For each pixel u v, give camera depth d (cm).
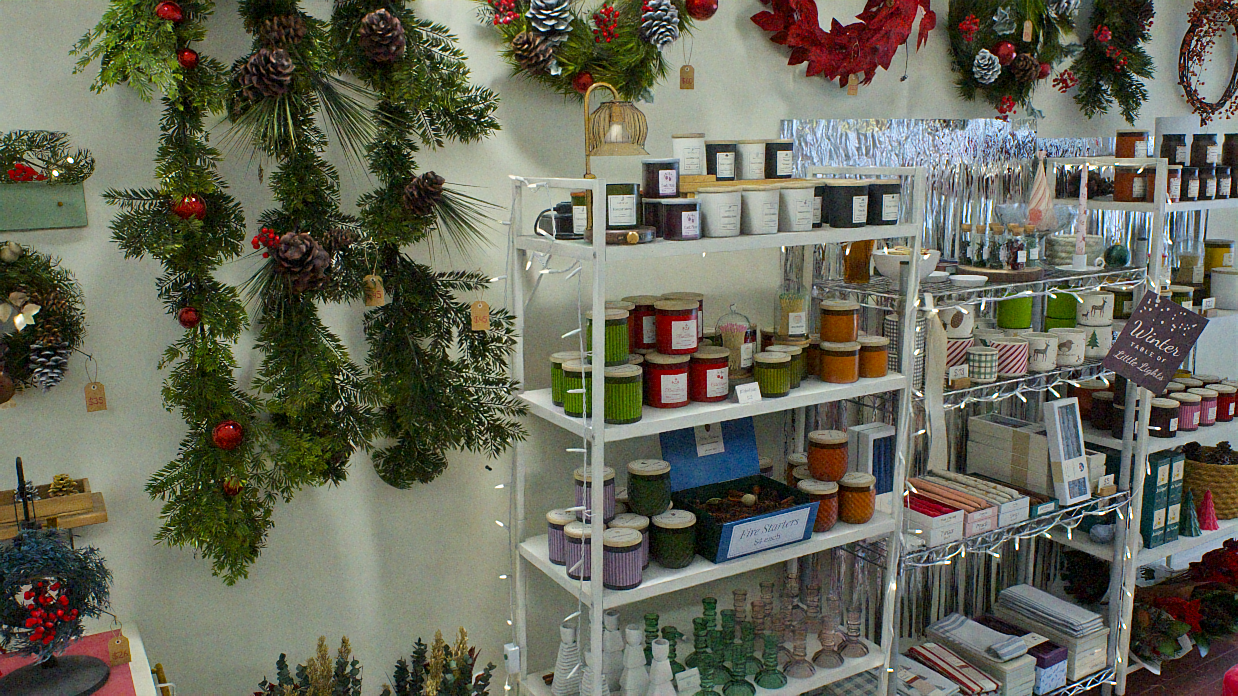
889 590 234.4
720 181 210.3
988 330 268.6
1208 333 356.3
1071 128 303.4
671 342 202.8
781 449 266.6
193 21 182.6
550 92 219.1
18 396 178.0
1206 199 278.0
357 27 190.6
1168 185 269.0
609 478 204.3
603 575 198.6
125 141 180.2
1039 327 299.1
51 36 171.9
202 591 199.1
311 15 192.5
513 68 210.8
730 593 265.7
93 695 164.0
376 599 217.4
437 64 190.1
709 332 226.8
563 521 207.5
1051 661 276.3
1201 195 278.2
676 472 223.0
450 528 223.4
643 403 204.1
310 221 187.0
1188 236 339.2
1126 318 286.6
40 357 174.3
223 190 189.7
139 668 172.7
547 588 238.0
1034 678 273.4
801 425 257.0
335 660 215.0
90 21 174.5
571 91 212.6
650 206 196.7
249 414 198.4
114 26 170.7
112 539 189.4
